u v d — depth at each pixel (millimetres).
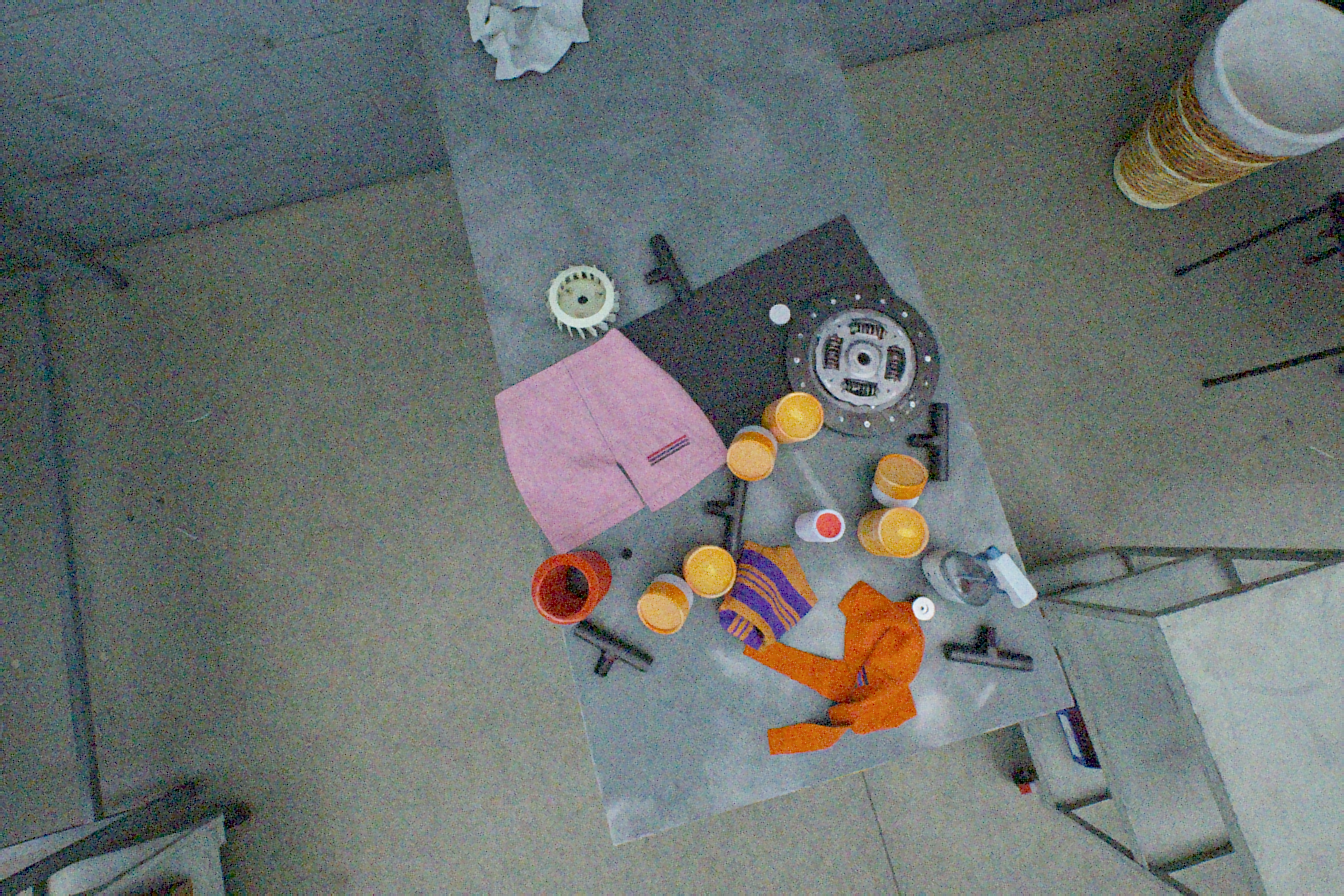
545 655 1870
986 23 2186
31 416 1988
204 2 1395
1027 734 1689
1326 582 1161
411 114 1876
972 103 2199
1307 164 2165
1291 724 1118
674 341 1153
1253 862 1058
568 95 1244
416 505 1945
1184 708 1118
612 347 1145
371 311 2054
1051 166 2158
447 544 1925
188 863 1635
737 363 1146
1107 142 2175
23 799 1794
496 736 1830
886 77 2215
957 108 2195
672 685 1052
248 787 1803
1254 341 2053
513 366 1147
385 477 1960
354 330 2043
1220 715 1120
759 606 1018
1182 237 2115
